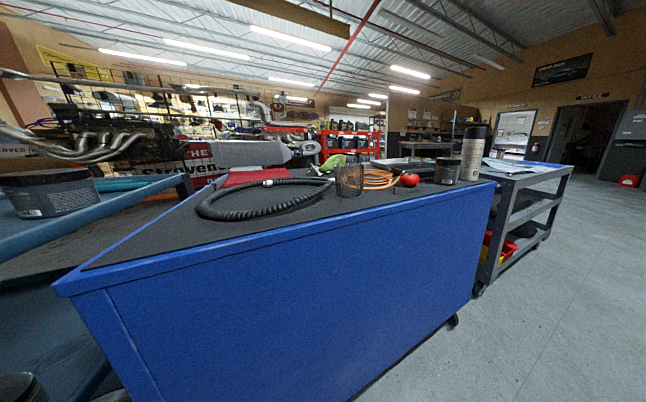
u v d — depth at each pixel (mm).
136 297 186
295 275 276
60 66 3999
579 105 3603
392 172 642
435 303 553
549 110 4031
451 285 581
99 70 4838
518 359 610
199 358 233
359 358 418
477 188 505
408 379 553
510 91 4690
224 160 1414
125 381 199
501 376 565
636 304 828
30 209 275
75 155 1307
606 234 1448
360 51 4709
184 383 231
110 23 3751
